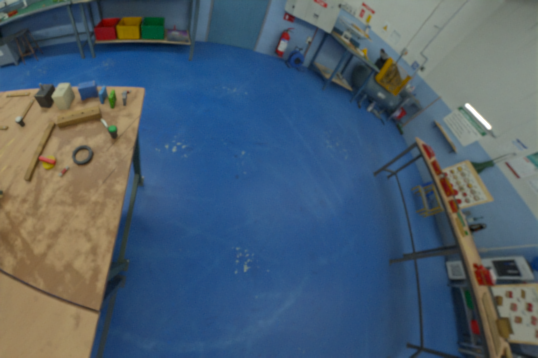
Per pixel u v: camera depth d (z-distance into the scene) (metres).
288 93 1.618
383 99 0.921
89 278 0.349
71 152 0.528
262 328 0.648
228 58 2.035
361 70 1.090
